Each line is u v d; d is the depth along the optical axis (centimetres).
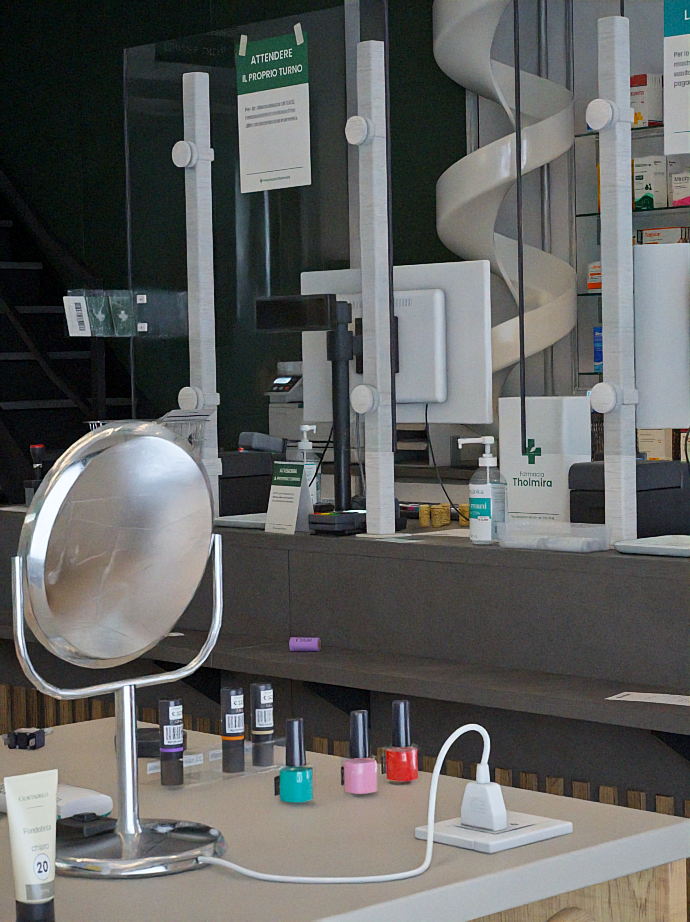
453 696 356.5
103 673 461.4
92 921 140.6
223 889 148.4
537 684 354.4
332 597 406.8
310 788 176.2
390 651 395.8
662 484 383.7
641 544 356.2
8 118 906.5
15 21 899.4
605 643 357.8
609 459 370.1
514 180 630.4
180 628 439.9
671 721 323.0
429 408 430.9
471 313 421.2
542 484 407.1
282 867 154.5
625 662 354.9
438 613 386.2
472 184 629.3
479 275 419.1
